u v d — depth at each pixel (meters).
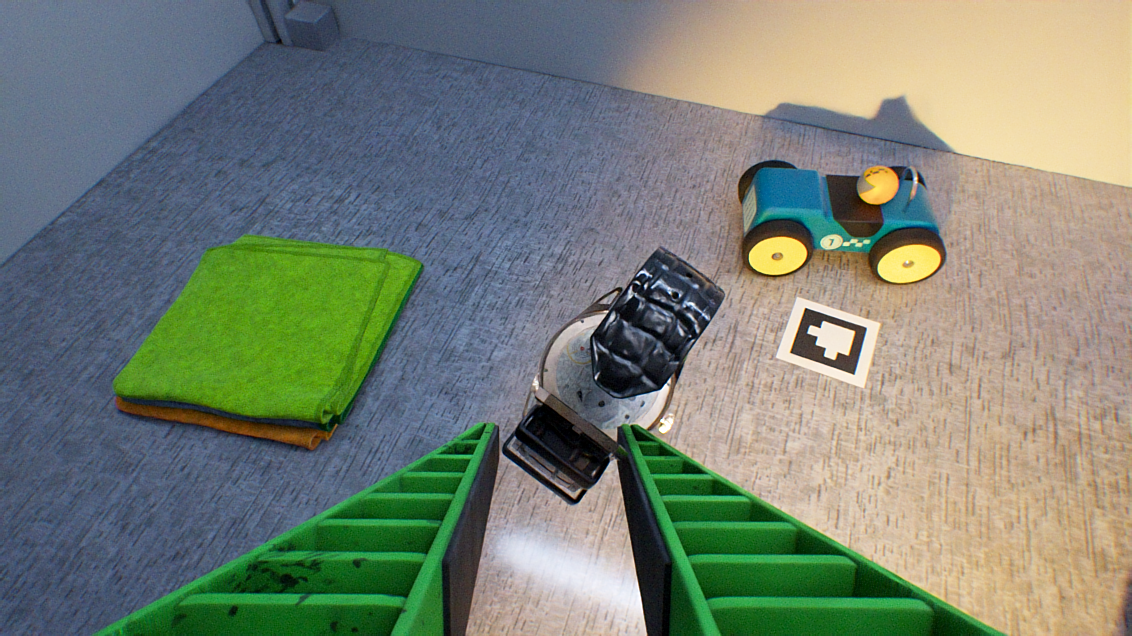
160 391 0.449
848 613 0.077
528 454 0.171
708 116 0.663
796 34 0.588
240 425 0.459
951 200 0.580
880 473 0.431
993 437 0.444
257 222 0.592
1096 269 0.528
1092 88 0.535
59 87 0.576
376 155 0.643
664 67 0.659
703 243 0.559
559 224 0.578
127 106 0.638
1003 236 0.553
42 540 0.422
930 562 0.396
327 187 0.617
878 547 0.403
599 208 0.588
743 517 0.112
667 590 0.091
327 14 0.745
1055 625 0.373
